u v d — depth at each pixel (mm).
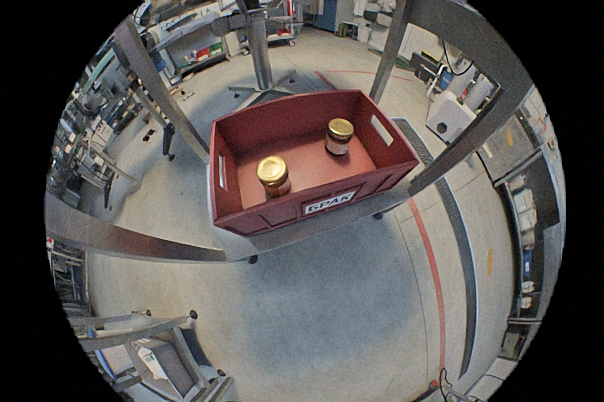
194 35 743
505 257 486
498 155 525
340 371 407
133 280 479
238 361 415
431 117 733
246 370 400
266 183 291
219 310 495
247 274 549
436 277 525
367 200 376
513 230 556
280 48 1366
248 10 220
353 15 1353
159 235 583
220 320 480
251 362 419
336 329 482
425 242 581
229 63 1250
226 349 433
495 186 670
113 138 1043
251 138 374
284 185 321
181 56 958
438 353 366
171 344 275
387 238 592
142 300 449
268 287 536
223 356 416
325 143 394
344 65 1115
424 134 806
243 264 561
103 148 519
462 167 739
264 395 343
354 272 553
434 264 546
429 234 593
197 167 703
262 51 484
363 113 347
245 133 349
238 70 1112
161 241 145
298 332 479
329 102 335
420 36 797
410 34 920
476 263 520
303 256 574
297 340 467
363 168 393
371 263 562
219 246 339
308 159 400
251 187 375
